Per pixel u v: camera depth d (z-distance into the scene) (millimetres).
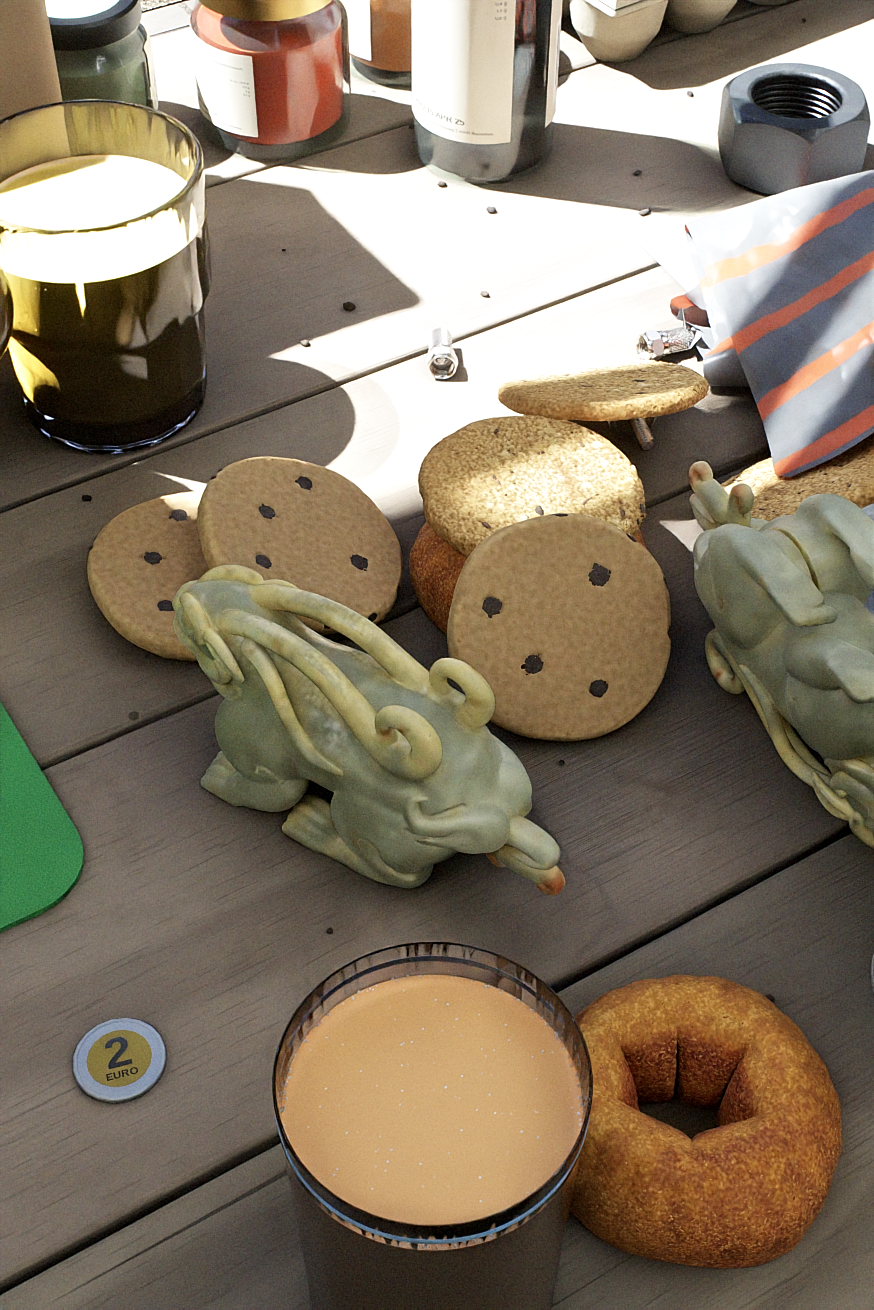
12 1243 456
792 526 547
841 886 533
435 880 534
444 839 501
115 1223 462
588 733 565
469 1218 363
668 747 570
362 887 532
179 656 584
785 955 516
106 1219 461
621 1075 460
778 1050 459
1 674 590
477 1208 365
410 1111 380
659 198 787
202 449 669
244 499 599
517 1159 372
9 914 522
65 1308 444
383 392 693
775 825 549
